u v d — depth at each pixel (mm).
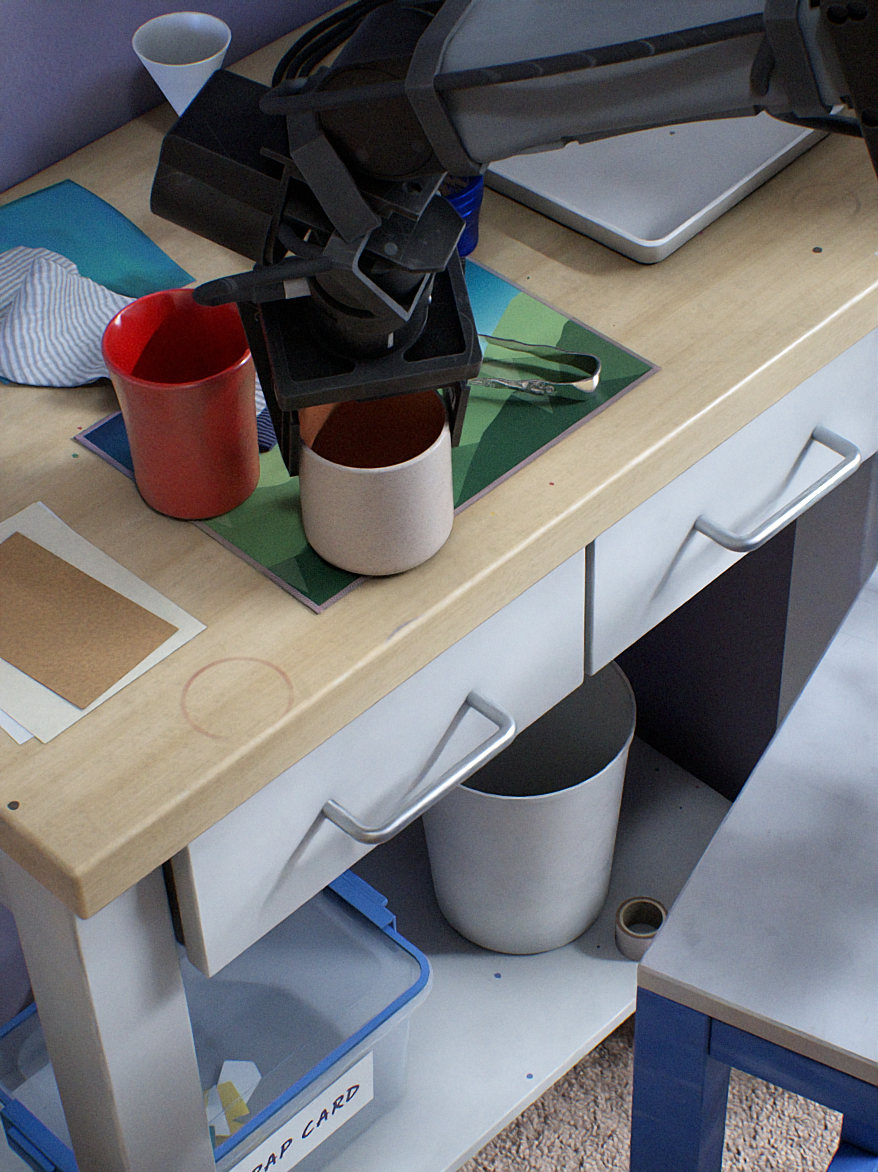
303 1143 1810
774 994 1103
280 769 1245
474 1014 1964
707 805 2108
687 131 1562
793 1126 2090
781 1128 2089
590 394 1382
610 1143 2084
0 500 1346
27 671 1254
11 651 1264
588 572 1407
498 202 1522
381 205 1067
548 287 1461
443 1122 1895
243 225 1101
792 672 1843
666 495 1421
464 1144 1881
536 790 2075
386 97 1011
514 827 1866
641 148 1550
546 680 1427
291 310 1204
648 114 989
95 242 1506
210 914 1289
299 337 1200
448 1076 1924
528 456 1355
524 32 999
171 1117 1402
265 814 1279
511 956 2003
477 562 1300
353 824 1306
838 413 1529
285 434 1245
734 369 1403
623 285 1460
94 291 1450
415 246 1090
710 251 1481
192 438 1279
